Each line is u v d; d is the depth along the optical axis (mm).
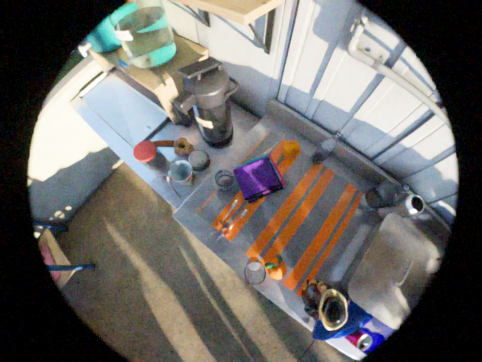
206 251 1482
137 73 717
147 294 1369
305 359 1216
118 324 1281
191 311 1337
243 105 961
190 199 701
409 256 532
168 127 920
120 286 1381
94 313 1295
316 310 481
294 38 499
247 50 654
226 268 1442
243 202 697
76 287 1356
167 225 1546
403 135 518
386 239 552
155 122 928
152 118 936
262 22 524
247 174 701
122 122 931
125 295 1360
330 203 696
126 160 862
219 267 1444
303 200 700
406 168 589
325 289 486
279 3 411
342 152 711
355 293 505
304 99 673
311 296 515
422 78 354
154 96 987
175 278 1413
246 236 658
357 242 651
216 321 1316
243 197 703
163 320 1309
